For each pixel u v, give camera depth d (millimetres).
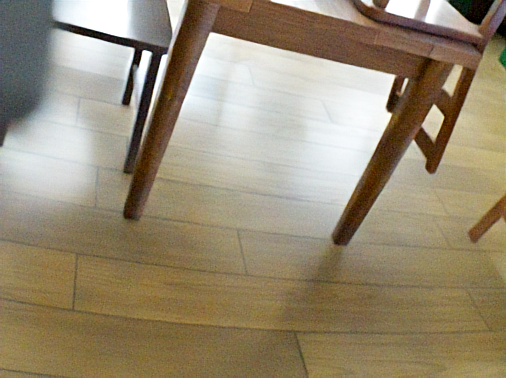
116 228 1510
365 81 2994
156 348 1203
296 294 1499
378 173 1632
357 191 1696
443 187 2266
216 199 1767
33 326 1141
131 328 1231
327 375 1271
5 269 1251
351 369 1308
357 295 1563
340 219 1749
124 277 1364
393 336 1449
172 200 1694
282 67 2813
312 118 2449
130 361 1148
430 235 1937
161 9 1793
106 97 2071
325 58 1456
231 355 1250
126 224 1537
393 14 1419
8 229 1365
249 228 1692
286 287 1513
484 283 1768
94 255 1395
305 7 1322
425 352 1422
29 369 1042
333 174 2108
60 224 1448
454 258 1852
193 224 1629
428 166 1711
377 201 2034
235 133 2148
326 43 1438
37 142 1712
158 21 1706
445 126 1647
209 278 1457
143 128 1680
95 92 2075
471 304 1654
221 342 1276
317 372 1272
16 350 1071
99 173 1689
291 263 1608
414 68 1517
